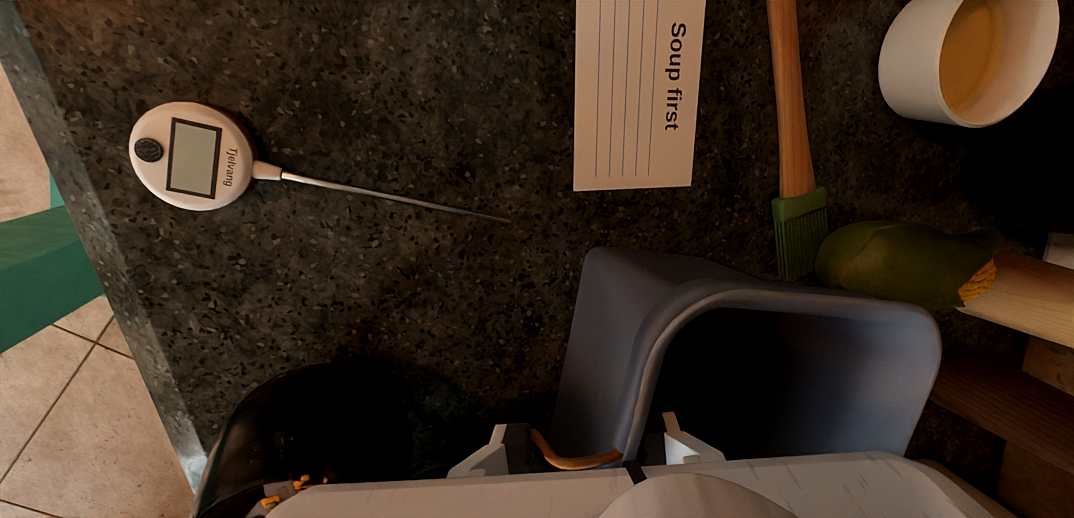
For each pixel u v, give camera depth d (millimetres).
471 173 271
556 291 303
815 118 313
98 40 217
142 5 217
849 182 333
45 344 1061
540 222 289
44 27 211
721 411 289
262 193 249
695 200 309
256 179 247
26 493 1138
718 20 280
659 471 147
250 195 248
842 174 330
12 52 217
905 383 201
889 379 205
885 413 206
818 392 230
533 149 276
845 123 319
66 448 1131
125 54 220
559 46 264
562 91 271
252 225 252
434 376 300
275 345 272
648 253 295
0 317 535
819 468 138
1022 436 343
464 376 305
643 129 285
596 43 265
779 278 342
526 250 291
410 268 278
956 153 348
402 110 254
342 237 264
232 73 232
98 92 222
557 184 285
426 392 302
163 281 249
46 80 217
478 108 263
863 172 334
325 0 232
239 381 273
